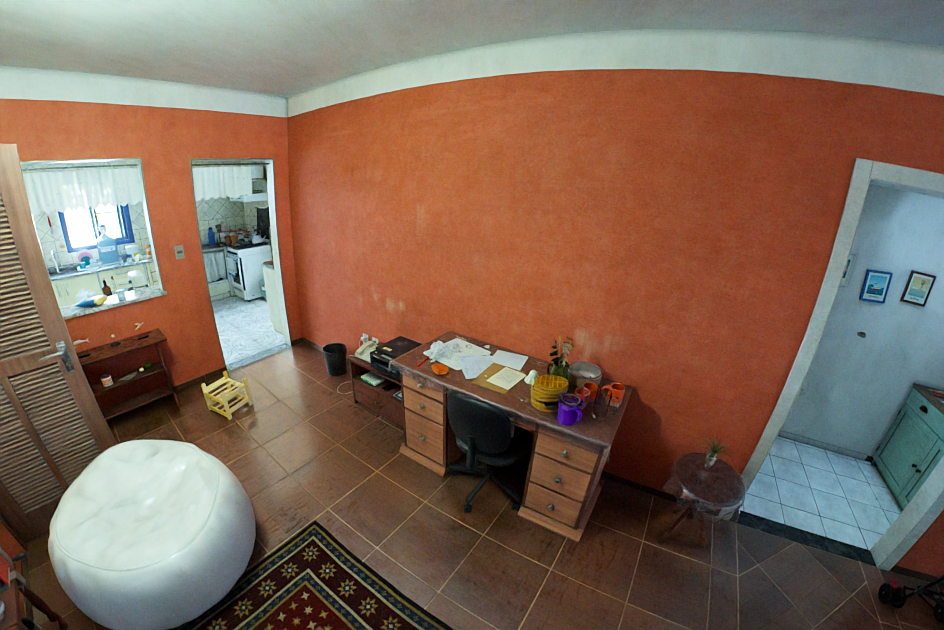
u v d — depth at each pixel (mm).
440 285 2578
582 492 1714
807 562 1498
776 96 1213
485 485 2203
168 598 1002
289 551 1566
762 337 1543
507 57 1820
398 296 2846
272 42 1682
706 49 1302
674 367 1845
